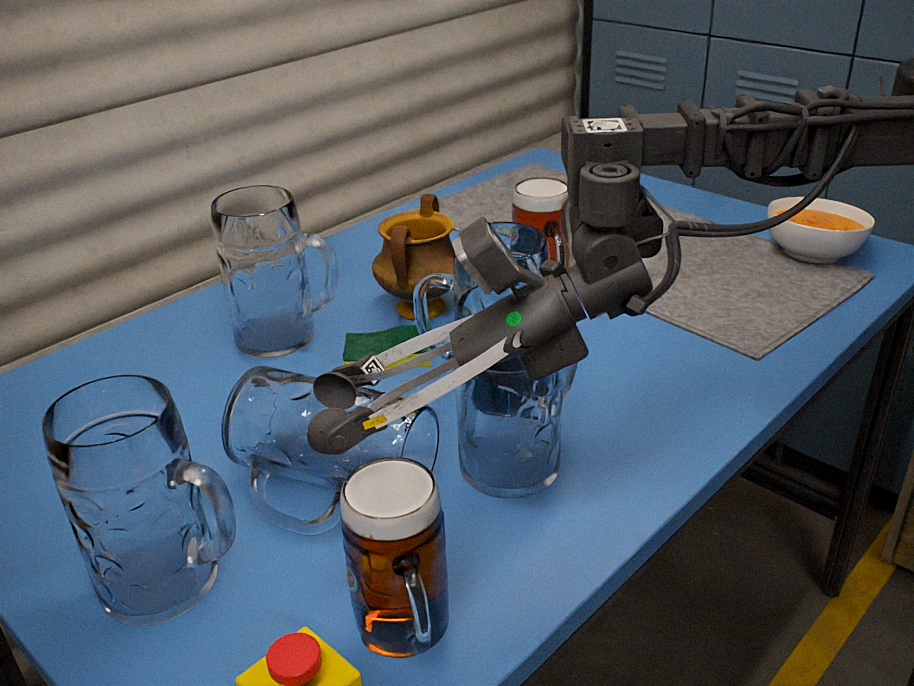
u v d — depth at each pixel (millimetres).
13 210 1240
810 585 1721
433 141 1805
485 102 1891
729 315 1185
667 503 882
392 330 1142
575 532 852
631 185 639
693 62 1753
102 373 1127
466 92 1827
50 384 1109
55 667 739
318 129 1577
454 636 752
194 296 1297
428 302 1212
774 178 746
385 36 1638
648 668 1572
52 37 1203
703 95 1775
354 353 1097
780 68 1637
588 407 1026
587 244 668
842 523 1602
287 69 1494
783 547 1810
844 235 1244
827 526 1857
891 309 1210
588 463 940
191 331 1210
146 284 1428
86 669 736
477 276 666
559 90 2056
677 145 710
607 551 829
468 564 822
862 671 1550
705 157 714
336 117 1604
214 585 811
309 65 1525
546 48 1978
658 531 853
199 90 1388
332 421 691
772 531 1850
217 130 1429
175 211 1430
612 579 809
